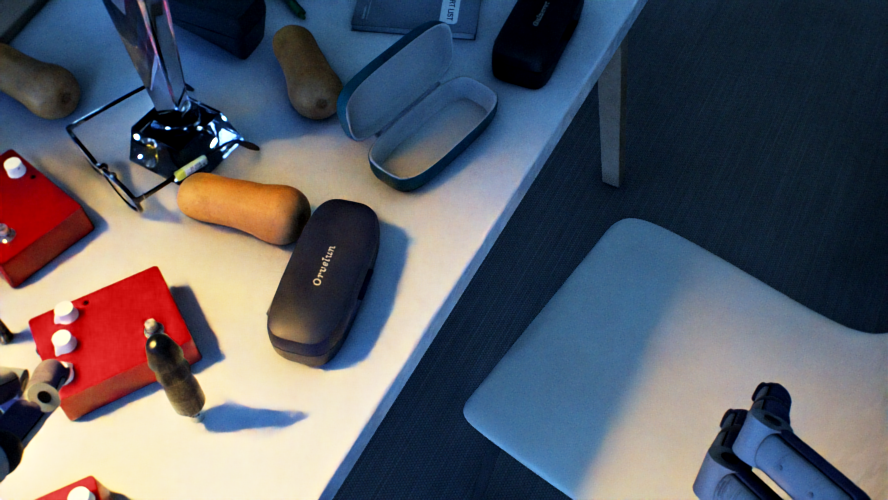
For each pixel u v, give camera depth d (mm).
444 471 1515
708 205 1864
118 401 768
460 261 859
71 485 685
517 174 924
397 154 935
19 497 717
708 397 1110
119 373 743
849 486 301
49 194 854
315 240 815
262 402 769
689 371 1131
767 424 328
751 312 1178
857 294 1737
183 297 831
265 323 816
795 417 1084
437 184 915
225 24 974
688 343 1153
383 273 849
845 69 2112
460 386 1610
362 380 782
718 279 1206
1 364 788
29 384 484
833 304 1722
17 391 486
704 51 2144
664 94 2057
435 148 941
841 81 2088
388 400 792
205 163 883
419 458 1529
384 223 885
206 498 718
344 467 751
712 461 340
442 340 1666
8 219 836
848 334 1139
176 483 726
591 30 1058
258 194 836
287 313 768
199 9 975
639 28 2191
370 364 792
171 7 992
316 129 959
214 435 750
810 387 1106
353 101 891
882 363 1067
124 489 722
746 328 1165
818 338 1147
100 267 850
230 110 974
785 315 1172
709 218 1844
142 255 859
